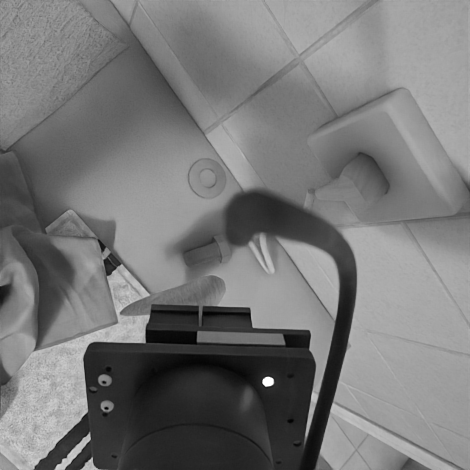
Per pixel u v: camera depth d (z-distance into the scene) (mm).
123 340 432
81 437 410
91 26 447
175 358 176
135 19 446
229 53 358
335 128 286
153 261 453
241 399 166
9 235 361
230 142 453
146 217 454
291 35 292
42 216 417
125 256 443
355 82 275
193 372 172
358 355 543
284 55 309
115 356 176
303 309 514
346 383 643
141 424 157
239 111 402
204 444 139
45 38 430
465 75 218
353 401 669
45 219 417
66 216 421
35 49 426
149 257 452
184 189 472
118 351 175
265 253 469
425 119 250
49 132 425
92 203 435
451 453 511
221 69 382
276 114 361
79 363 415
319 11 262
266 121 378
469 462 489
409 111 246
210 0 335
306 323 514
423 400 482
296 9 275
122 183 447
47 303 407
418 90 244
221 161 491
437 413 475
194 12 360
